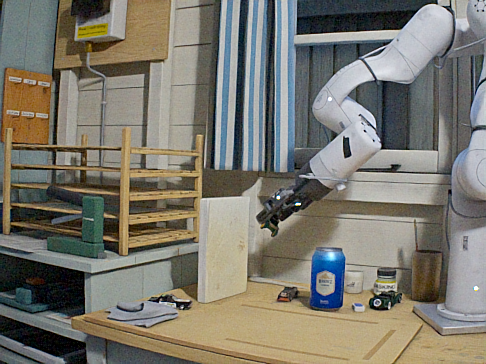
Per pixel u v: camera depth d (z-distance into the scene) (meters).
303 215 1.417
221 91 1.360
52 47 1.761
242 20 1.411
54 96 1.820
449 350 0.828
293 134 1.335
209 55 1.549
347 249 1.357
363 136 1.070
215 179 1.528
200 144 1.429
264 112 1.389
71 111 1.743
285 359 0.769
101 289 1.107
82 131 1.755
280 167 1.314
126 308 0.993
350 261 1.353
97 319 0.925
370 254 1.331
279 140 1.313
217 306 1.071
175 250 1.317
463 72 1.218
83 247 1.132
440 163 1.248
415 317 1.036
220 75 1.358
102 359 0.946
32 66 1.690
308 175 1.114
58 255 1.128
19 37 1.634
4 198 1.356
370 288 1.327
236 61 1.394
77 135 1.765
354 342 0.858
